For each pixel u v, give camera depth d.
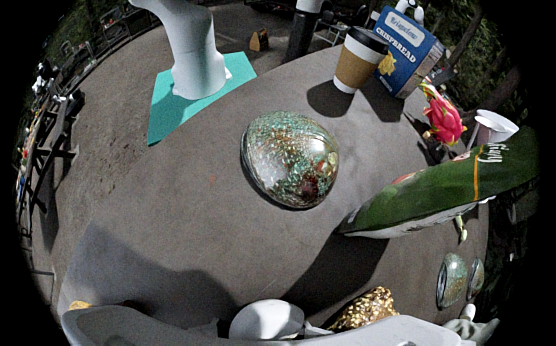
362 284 0.131
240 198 0.151
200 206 0.143
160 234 0.126
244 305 0.114
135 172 0.143
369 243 0.149
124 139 1.127
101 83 1.415
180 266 0.119
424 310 0.114
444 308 0.103
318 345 0.054
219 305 0.110
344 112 0.215
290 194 0.142
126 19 1.428
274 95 0.208
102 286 0.082
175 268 0.117
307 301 0.121
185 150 0.162
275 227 0.145
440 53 0.134
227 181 0.156
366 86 0.258
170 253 0.121
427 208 0.056
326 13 1.550
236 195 0.152
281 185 0.141
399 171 0.191
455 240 0.162
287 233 0.145
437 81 0.832
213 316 0.105
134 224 0.123
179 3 0.158
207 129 0.175
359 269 0.137
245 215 0.146
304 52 1.491
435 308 0.112
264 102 0.200
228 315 0.108
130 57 1.711
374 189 0.174
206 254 0.127
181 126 0.172
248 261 0.131
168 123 0.348
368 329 0.059
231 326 0.082
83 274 0.075
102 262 0.095
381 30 0.209
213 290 0.115
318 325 0.111
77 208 0.765
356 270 0.137
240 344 0.055
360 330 0.061
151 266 0.112
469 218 0.187
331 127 0.199
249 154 0.151
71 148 0.945
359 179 0.176
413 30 0.142
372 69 0.176
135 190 0.136
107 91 1.348
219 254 0.129
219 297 0.114
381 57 0.153
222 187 0.153
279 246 0.139
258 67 1.673
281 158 0.140
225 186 0.153
